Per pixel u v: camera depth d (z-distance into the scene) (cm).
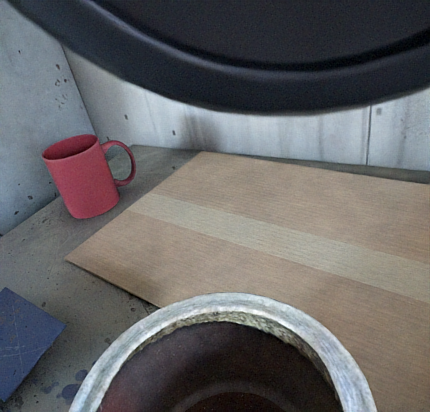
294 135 54.8
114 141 53.9
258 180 52.6
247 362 27.3
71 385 31.9
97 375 22.0
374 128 48.2
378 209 42.5
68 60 70.1
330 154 53.6
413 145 47.0
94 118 76.0
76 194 51.5
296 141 55.2
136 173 62.9
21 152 65.4
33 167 67.7
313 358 22.3
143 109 67.5
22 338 34.3
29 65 64.0
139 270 41.8
